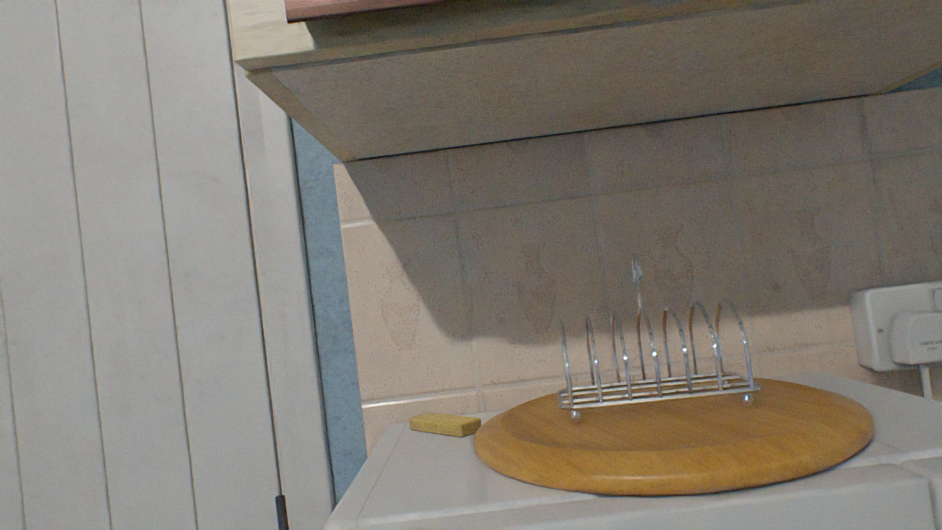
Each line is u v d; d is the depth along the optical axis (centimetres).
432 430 55.4
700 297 67.3
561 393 49.9
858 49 50.7
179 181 69.5
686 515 32.7
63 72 70.3
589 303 67.5
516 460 39.6
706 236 67.5
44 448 68.9
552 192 67.9
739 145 67.7
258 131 68.0
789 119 67.7
